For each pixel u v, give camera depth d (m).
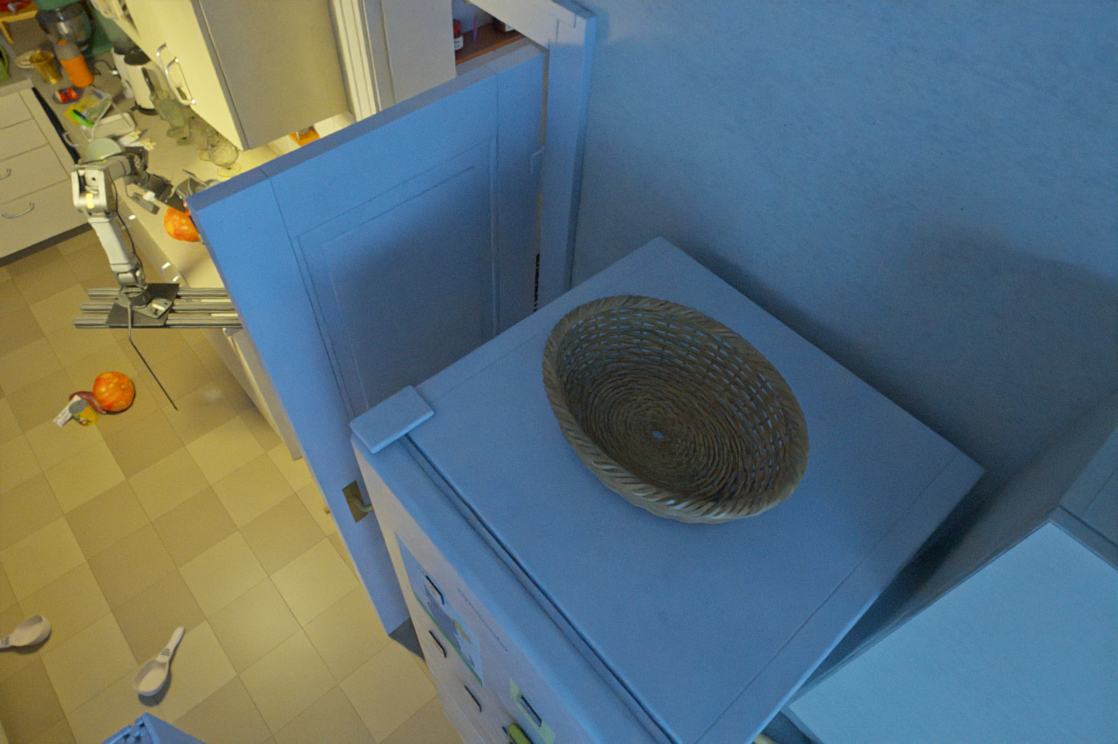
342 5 1.771
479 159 1.350
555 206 1.493
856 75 0.868
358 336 1.411
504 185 1.432
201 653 2.515
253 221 1.063
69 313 3.479
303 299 1.235
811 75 0.913
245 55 1.804
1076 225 0.765
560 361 0.967
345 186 1.146
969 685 0.759
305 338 1.299
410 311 1.480
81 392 3.095
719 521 0.816
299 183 1.080
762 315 1.108
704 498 0.903
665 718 0.748
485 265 1.579
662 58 1.089
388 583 2.265
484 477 0.920
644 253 1.188
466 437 0.957
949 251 0.891
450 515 0.890
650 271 1.162
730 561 0.857
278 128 1.996
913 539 0.881
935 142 0.836
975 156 0.809
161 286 2.345
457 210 1.387
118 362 3.302
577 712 0.757
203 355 3.339
